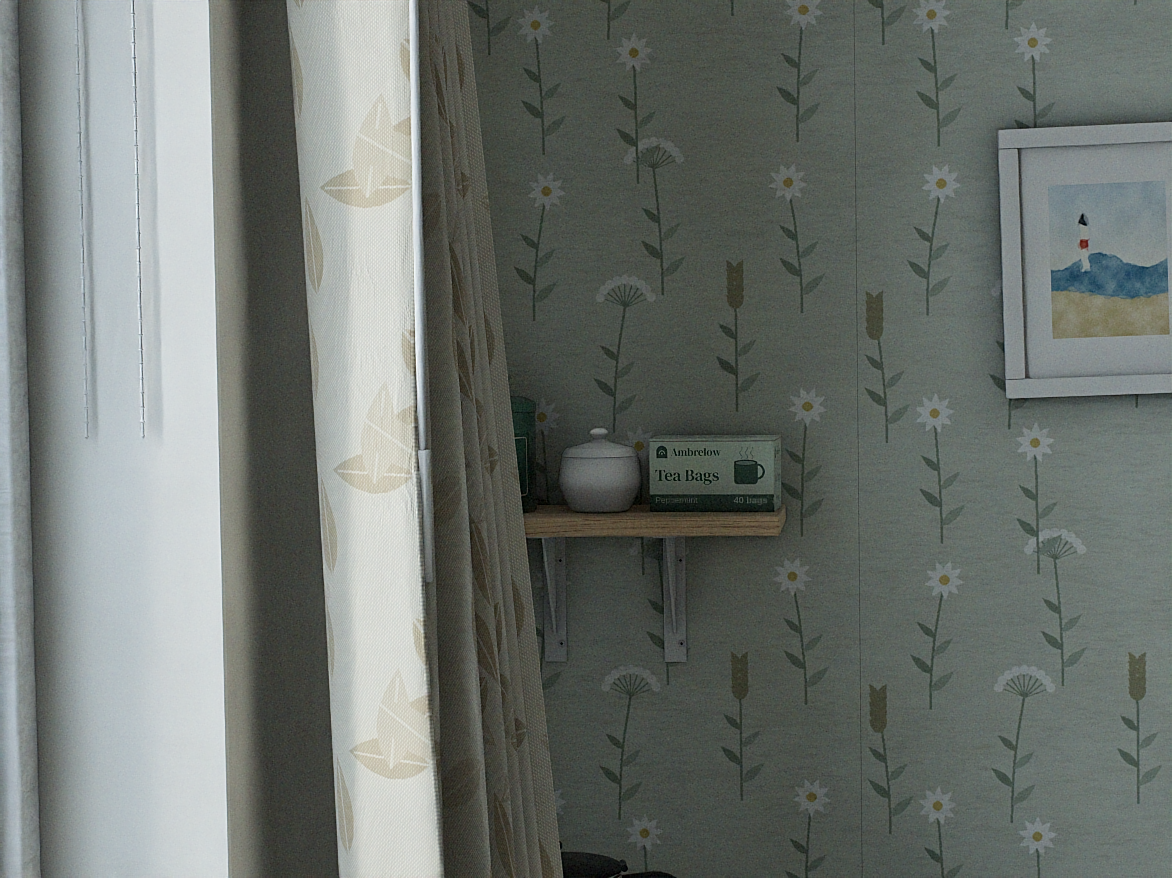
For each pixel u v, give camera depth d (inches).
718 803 112.05
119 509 86.75
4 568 85.19
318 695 101.01
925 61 109.35
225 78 87.60
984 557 110.20
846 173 109.98
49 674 87.33
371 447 87.30
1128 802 110.08
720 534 105.10
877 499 110.58
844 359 110.41
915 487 110.37
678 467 107.48
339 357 88.11
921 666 110.75
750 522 104.92
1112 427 109.30
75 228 86.40
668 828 112.36
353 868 88.84
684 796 112.21
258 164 92.10
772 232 110.46
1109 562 109.62
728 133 110.45
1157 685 109.67
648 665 112.07
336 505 88.49
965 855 110.98
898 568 110.64
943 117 109.40
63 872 87.66
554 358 111.81
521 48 111.24
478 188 91.62
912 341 110.05
